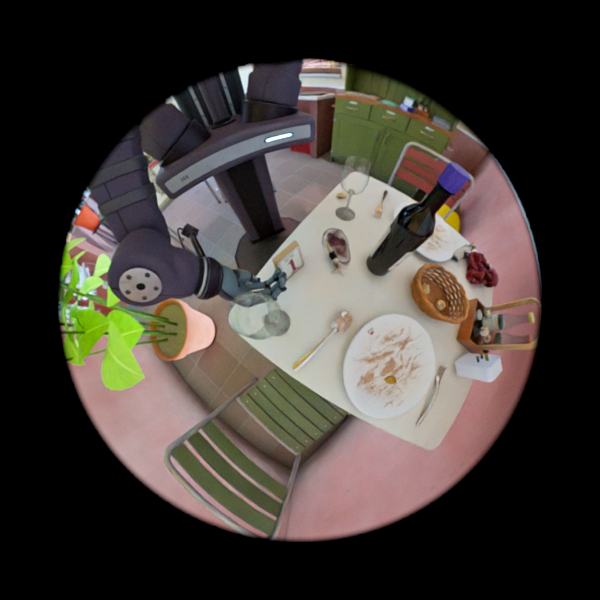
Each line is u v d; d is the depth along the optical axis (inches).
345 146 48.21
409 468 10.90
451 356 11.80
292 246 12.00
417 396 10.60
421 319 13.15
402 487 9.11
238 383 39.88
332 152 54.57
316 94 31.01
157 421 20.77
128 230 4.13
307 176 58.45
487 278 12.20
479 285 13.25
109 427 10.40
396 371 11.91
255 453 31.61
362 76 20.83
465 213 29.90
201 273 6.48
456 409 10.08
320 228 16.36
